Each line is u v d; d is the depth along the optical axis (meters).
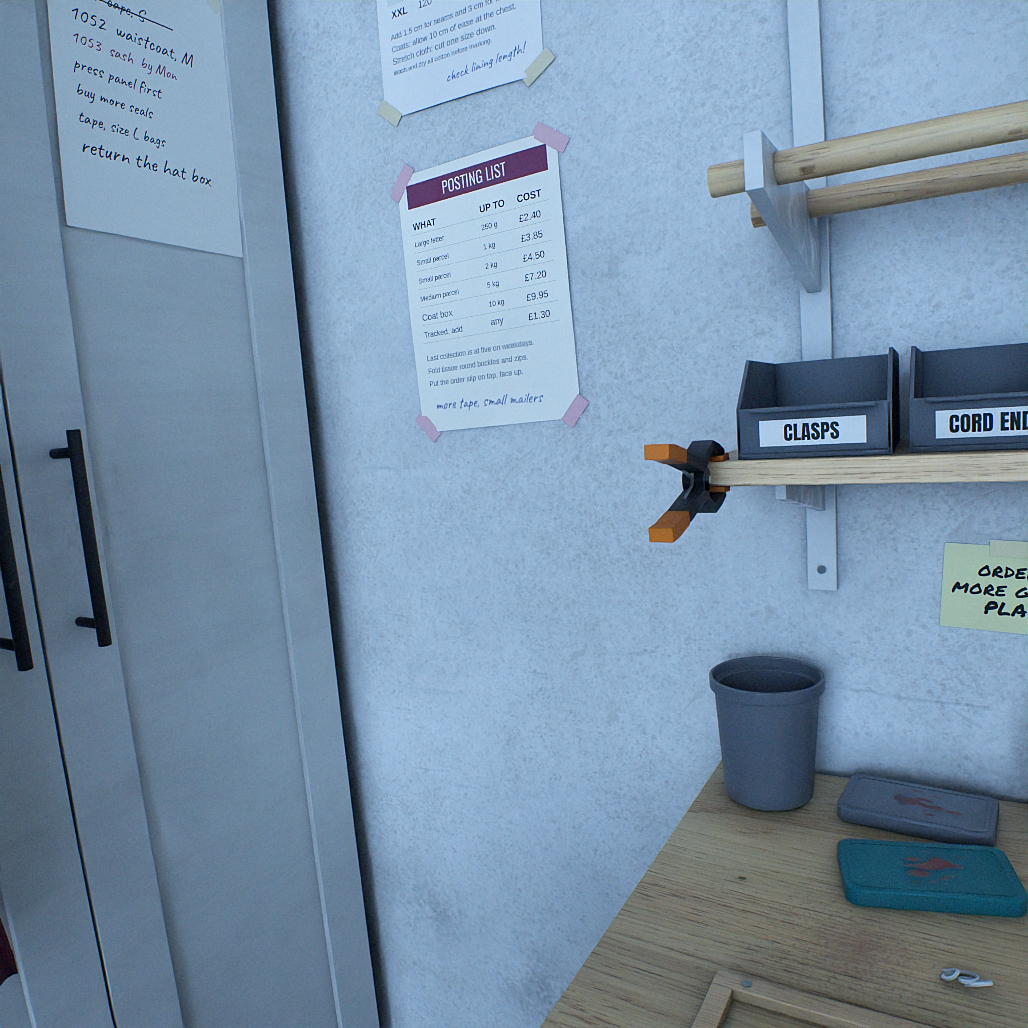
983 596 0.654
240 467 0.896
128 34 0.761
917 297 0.645
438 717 0.986
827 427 0.520
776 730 0.651
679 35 0.708
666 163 0.734
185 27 0.819
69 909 0.710
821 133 0.651
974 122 0.449
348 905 1.041
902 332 0.655
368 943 1.076
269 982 0.930
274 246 0.927
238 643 0.894
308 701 0.979
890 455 0.500
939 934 0.499
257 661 0.919
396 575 0.985
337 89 0.915
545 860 0.936
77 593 0.721
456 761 0.983
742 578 0.760
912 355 0.526
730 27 0.685
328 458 1.013
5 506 0.625
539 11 0.771
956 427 0.491
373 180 0.909
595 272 0.787
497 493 0.889
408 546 0.967
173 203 0.812
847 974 0.472
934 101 0.616
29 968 0.677
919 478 0.488
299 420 0.965
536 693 0.904
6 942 0.604
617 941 0.522
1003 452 0.464
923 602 0.680
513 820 0.951
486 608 0.922
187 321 0.833
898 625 0.693
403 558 0.974
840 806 0.648
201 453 0.850
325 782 1.005
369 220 0.920
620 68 0.741
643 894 0.571
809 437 0.526
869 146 0.479
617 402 0.798
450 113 0.843
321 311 0.980
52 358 0.699
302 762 0.980
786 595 0.741
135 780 0.772
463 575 0.931
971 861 0.553
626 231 0.764
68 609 0.713
